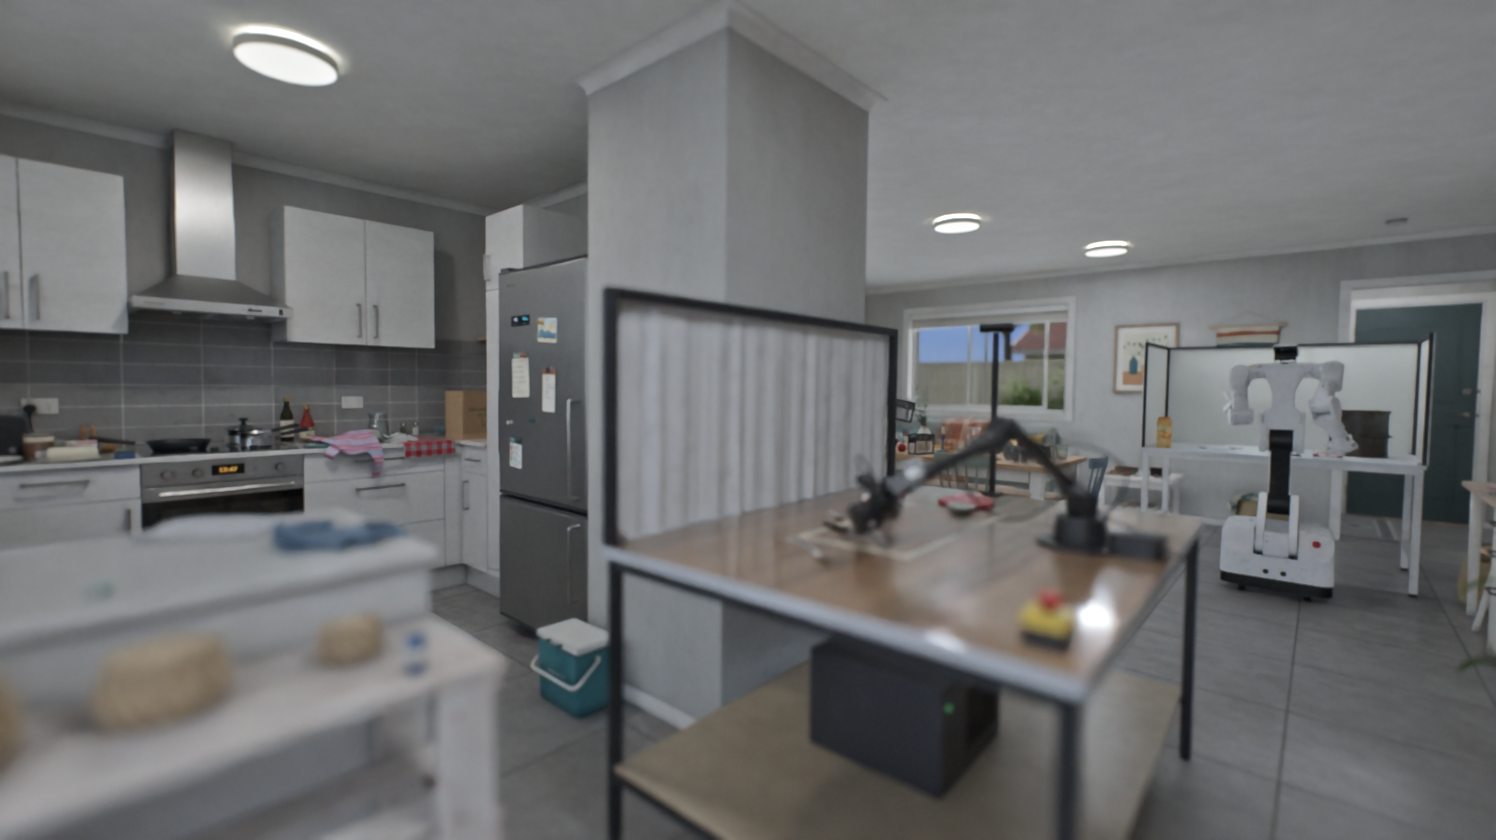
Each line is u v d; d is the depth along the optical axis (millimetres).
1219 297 5814
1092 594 1337
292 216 3420
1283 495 4113
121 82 2671
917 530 1908
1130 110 2823
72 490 2662
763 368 2206
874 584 1386
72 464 2646
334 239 3567
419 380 4225
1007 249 5690
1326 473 5366
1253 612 3589
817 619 1251
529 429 3012
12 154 2909
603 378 1673
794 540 1673
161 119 3045
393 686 1028
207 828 1092
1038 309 6852
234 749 855
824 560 1571
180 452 3015
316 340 3520
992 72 2492
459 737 1080
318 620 1200
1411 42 2263
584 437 2715
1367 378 4593
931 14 2108
